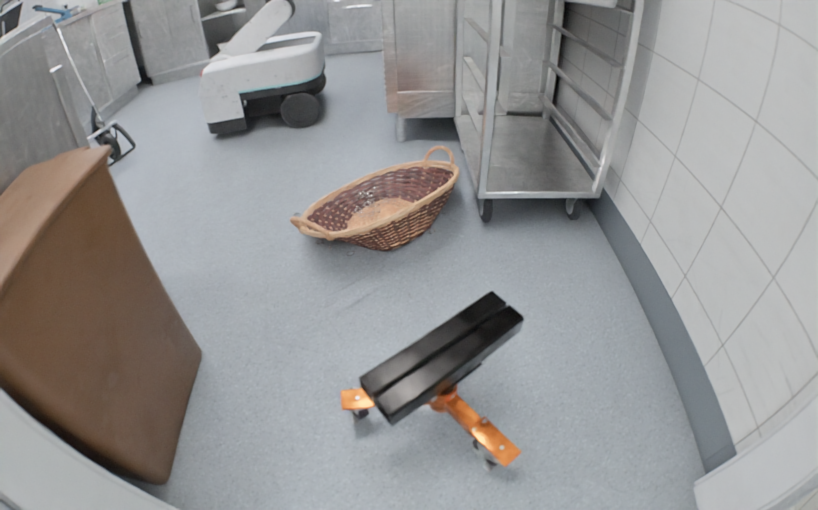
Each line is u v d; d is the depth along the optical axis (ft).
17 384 1.049
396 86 4.709
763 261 1.670
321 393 2.705
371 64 8.345
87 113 6.870
